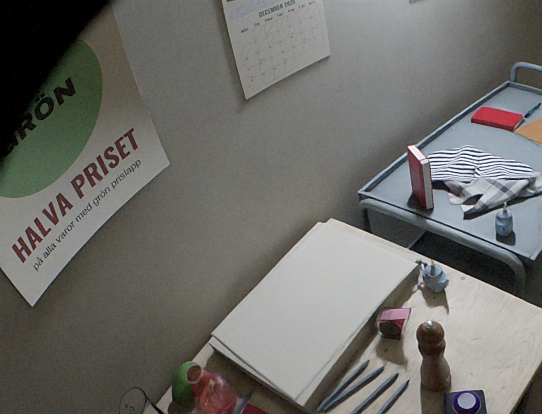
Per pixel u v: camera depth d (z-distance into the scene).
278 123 0.803
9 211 0.351
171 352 0.826
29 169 0.356
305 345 0.836
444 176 1.089
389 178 1.122
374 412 0.807
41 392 0.524
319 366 0.810
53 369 0.542
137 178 0.569
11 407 0.456
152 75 0.486
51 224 0.443
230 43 0.582
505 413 0.799
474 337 0.889
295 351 0.830
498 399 0.814
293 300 0.899
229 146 0.726
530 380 0.836
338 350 0.828
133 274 0.659
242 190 0.817
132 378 0.743
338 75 0.865
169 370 0.838
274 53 0.680
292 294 0.908
